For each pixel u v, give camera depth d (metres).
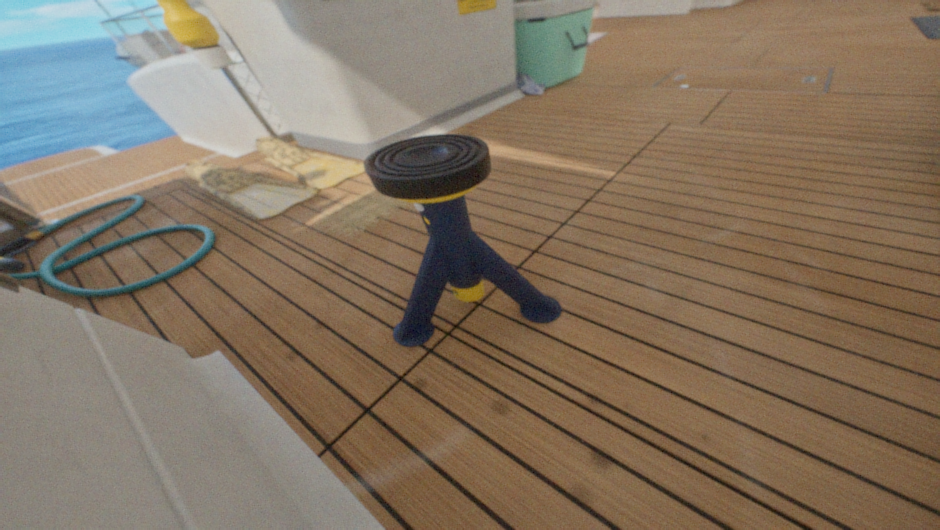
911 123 0.788
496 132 1.061
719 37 1.882
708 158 0.764
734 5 2.967
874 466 0.288
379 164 0.275
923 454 0.291
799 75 1.179
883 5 2.103
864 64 1.188
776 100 1.006
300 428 0.372
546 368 0.396
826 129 0.813
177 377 0.374
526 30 1.250
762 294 0.446
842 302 0.422
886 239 0.500
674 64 1.503
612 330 0.427
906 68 1.102
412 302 0.410
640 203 0.650
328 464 0.339
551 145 0.927
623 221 0.610
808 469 0.292
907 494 0.272
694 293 0.460
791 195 0.615
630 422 0.338
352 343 0.458
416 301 0.407
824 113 0.890
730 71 1.318
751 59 1.420
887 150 0.703
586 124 1.027
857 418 0.318
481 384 0.389
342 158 1.032
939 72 1.038
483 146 0.280
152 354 0.387
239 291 0.575
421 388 0.394
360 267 0.590
